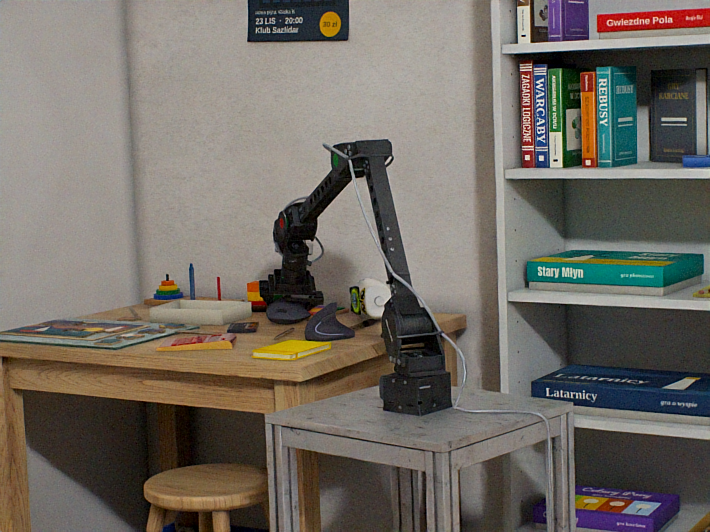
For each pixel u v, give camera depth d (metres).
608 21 2.945
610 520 3.074
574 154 3.089
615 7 3.210
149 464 4.102
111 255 3.944
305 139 3.709
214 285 3.911
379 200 2.870
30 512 3.717
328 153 3.679
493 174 3.451
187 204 3.926
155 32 3.913
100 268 3.909
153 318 3.547
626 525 3.059
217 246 3.891
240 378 3.047
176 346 3.146
